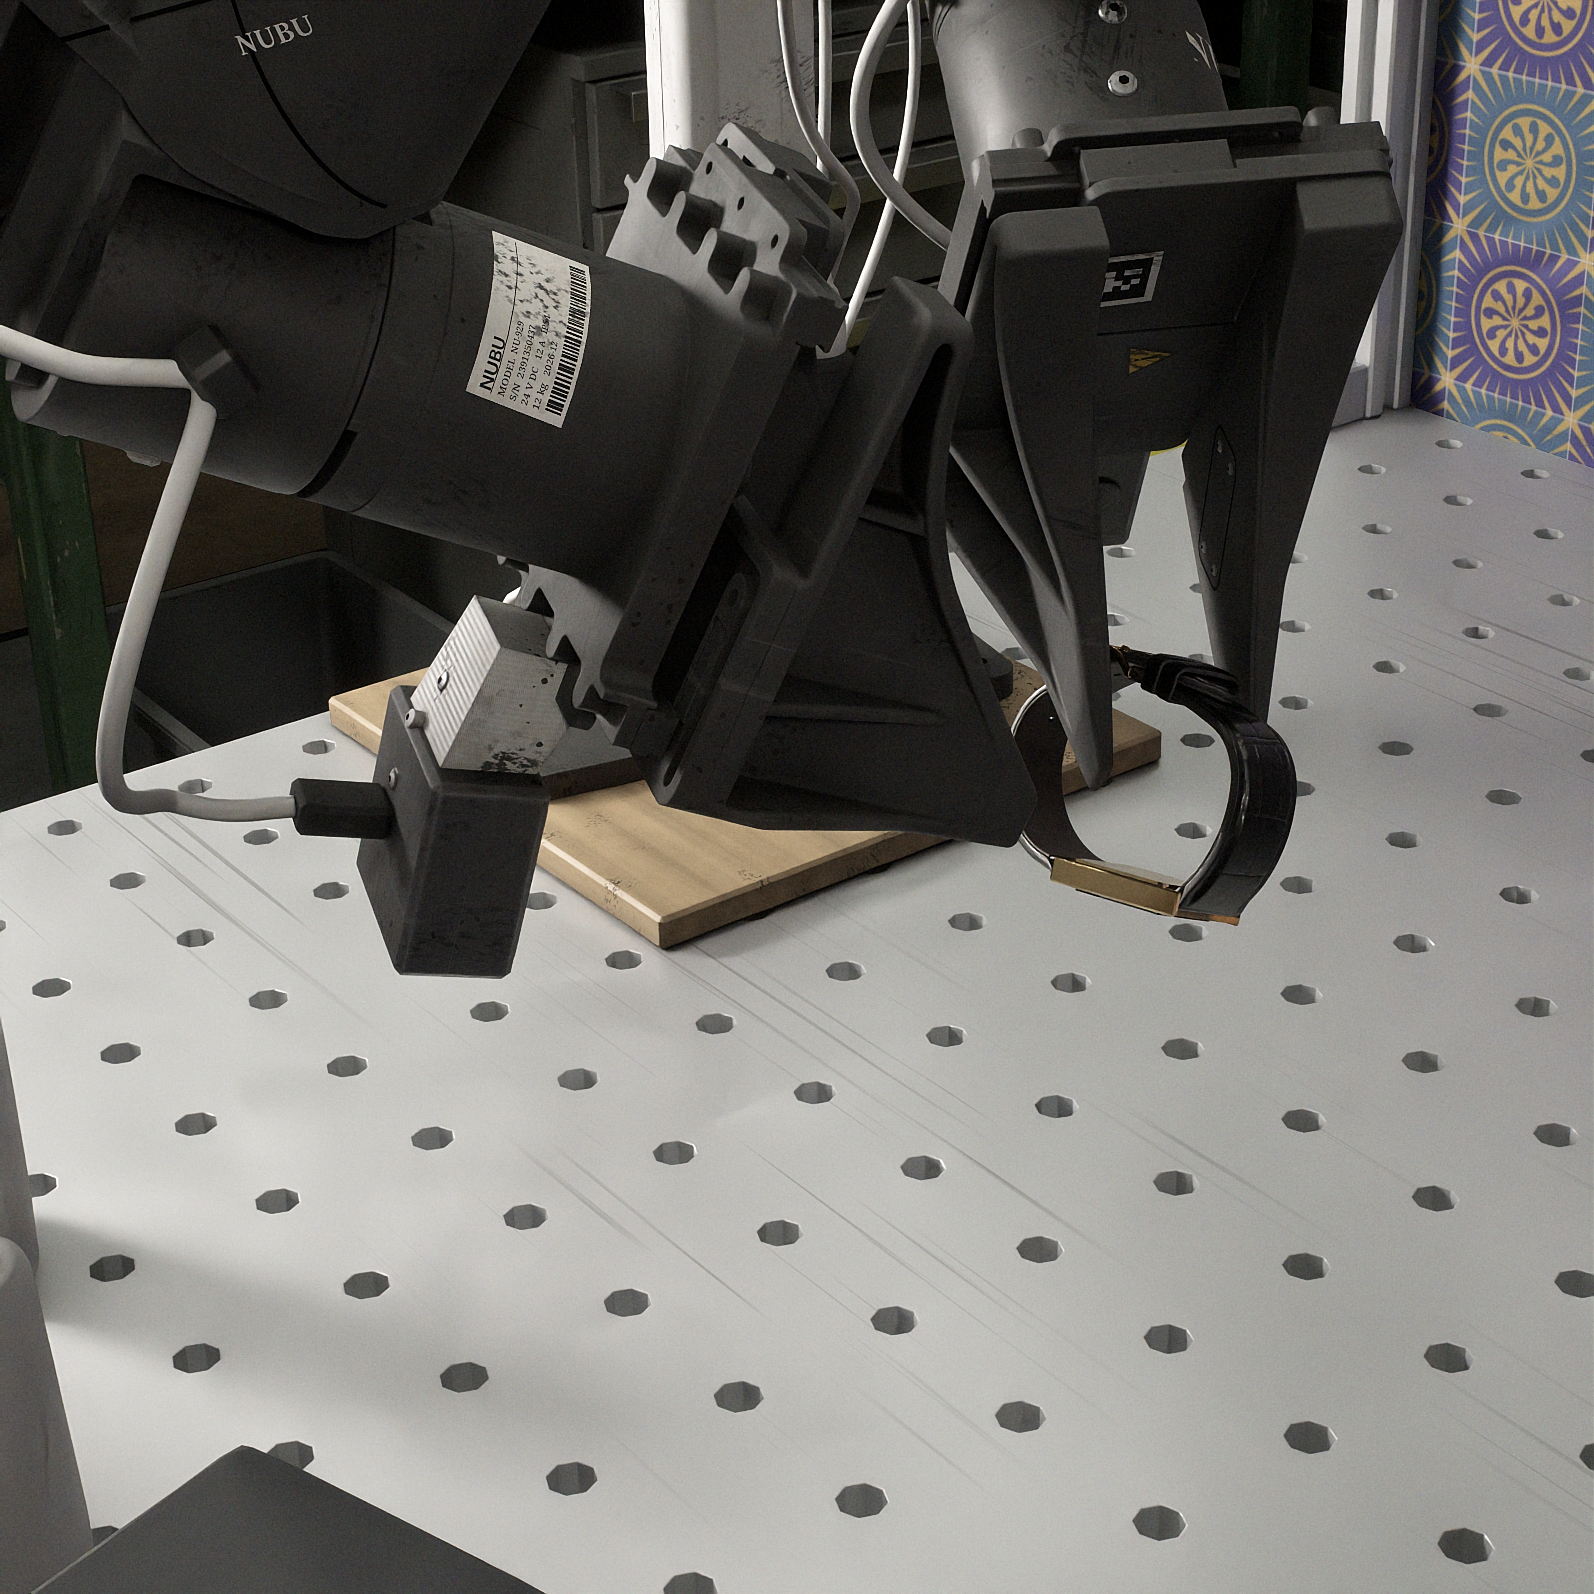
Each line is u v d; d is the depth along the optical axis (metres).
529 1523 0.712
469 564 2.751
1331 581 1.217
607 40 2.393
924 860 1.009
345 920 0.980
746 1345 0.772
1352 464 1.336
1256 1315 0.779
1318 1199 0.825
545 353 0.503
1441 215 1.354
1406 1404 0.745
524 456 0.506
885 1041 0.905
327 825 0.563
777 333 0.501
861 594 0.536
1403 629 1.172
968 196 0.585
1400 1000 0.920
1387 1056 0.891
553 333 0.504
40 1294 0.799
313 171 0.453
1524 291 1.328
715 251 0.519
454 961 0.562
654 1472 0.728
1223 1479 0.721
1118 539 0.706
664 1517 0.713
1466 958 0.942
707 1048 0.904
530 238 0.516
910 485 0.522
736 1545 0.704
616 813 1.018
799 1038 0.908
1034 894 0.986
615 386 0.509
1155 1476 0.722
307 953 0.961
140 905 0.993
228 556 3.376
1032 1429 0.752
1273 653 0.608
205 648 2.754
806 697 0.532
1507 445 1.354
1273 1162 0.842
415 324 0.492
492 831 0.550
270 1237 0.820
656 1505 0.717
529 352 0.502
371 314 0.489
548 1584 0.693
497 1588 0.387
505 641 0.546
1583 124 1.275
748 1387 0.759
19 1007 0.935
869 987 0.934
